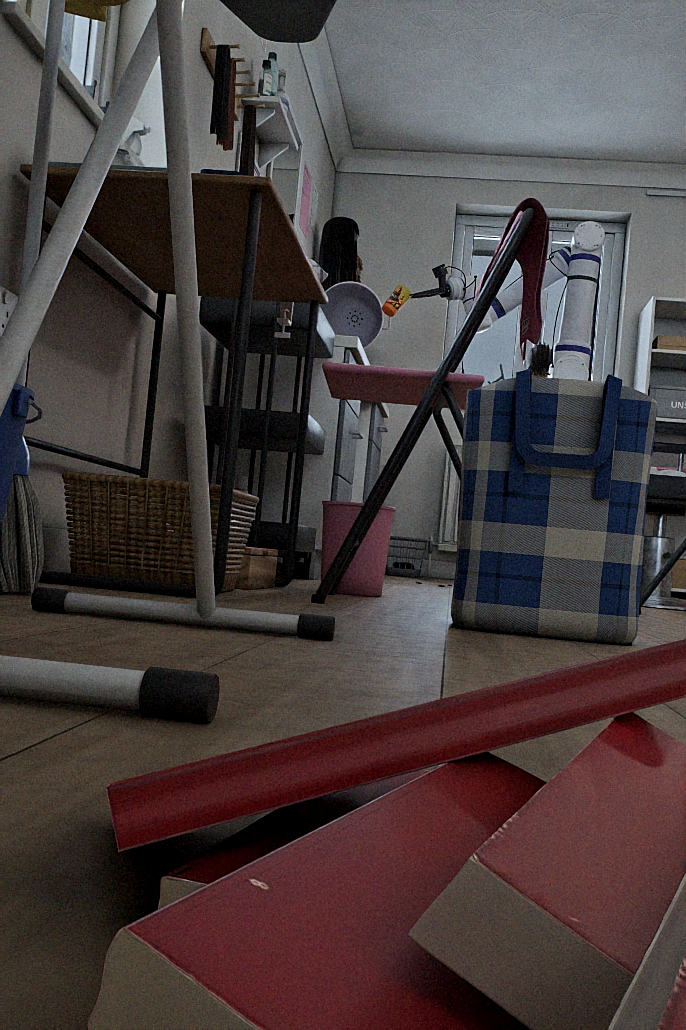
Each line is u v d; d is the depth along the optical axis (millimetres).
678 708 829
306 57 4300
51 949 247
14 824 346
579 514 1510
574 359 4282
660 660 295
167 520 1746
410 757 270
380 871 189
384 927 169
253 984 138
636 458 1510
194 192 1763
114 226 2005
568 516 1511
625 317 5294
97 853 323
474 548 1537
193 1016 134
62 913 271
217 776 259
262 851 288
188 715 561
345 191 5488
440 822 227
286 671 831
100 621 1120
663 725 724
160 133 2606
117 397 2378
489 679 910
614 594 1506
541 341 5456
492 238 5617
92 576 1720
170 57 849
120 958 139
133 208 1881
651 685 291
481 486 1540
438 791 247
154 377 2487
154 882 301
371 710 668
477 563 1532
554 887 152
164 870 313
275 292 2412
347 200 5485
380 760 268
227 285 2388
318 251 5157
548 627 1509
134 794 253
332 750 267
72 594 1176
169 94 865
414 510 5369
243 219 1886
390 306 4258
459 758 274
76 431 2145
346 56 4405
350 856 190
